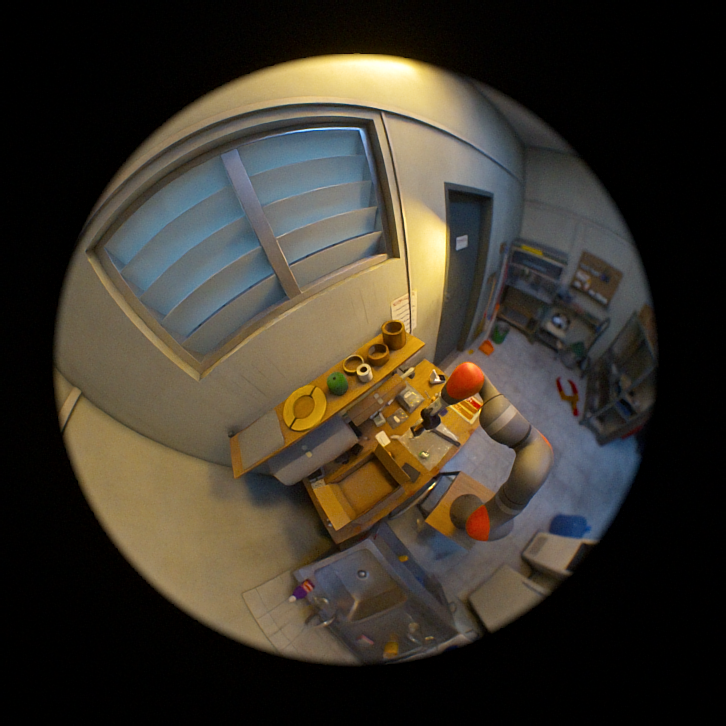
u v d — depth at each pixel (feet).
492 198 2.255
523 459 0.919
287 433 1.816
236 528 1.495
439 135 0.921
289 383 2.269
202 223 0.829
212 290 1.231
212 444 1.936
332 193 1.275
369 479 2.819
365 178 1.346
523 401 4.594
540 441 0.934
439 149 1.108
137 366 0.822
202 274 1.131
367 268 2.062
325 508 1.968
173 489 1.047
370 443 3.343
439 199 1.733
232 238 1.082
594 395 2.439
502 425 1.184
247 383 1.849
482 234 3.254
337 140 0.853
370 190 1.442
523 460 0.911
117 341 0.576
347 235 1.806
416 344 2.226
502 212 2.832
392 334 2.031
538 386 4.625
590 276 2.240
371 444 3.323
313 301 1.798
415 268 2.368
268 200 1.086
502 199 2.474
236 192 0.793
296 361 2.134
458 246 3.122
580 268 2.576
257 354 1.740
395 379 2.822
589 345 3.439
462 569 1.890
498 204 2.515
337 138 0.829
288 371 2.144
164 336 1.034
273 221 1.219
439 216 1.948
